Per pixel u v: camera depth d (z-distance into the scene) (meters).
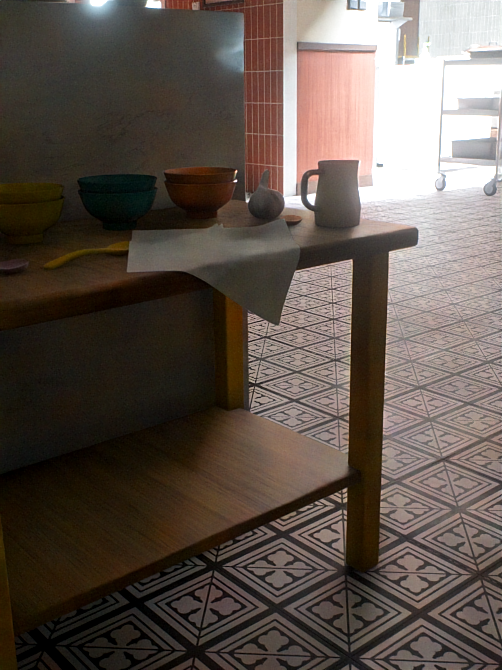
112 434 1.456
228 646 1.166
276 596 1.279
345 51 5.861
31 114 1.235
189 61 1.395
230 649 1.160
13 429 1.328
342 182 1.175
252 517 1.154
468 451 1.771
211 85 1.434
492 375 2.226
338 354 2.416
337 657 1.141
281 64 5.534
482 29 12.566
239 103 1.482
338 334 2.608
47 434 1.370
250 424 1.470
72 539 1.104
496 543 1.417
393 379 2.206
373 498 1.308
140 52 1.331
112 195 1.143
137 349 1.452
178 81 1.389
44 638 1.188
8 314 0.805
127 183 1.143
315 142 5.861
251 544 1.424
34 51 1.217
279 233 1.120
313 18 5.603
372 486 1.300
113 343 1.417
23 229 1.075
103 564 1.046
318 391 2.128
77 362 1.378
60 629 1.208
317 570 1.346
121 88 1.323
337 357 2.390
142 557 1.060
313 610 1.244
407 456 1.751
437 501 1.562
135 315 1.434
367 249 1.127
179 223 1.245
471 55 5.668
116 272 0.923
